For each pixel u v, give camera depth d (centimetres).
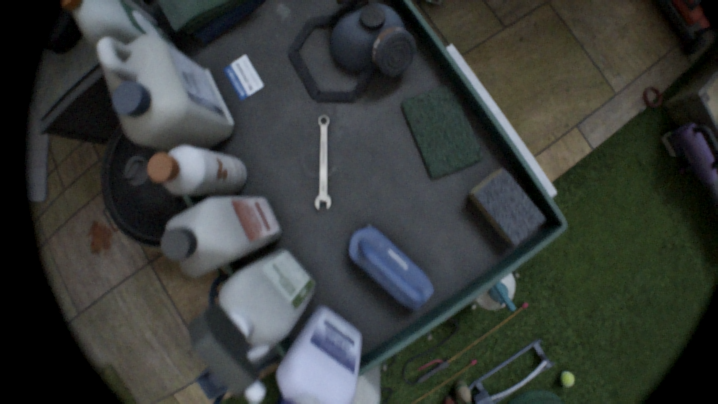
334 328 46.7
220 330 27.4
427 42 56.8
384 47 49.0
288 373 33.8
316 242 53.8
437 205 54.7
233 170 49.4
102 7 37.2
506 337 137.2
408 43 50.9
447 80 57.2
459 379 132.8
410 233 54.1
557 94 148.4
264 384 133.5
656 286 139.7
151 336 134.1
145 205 116.9
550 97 148.2
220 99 54.5
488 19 152.2
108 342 133.0
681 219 143.5
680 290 138.6
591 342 136.8
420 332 48.8
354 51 53.1
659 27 153.5
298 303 41.3
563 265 141.0
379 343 52.0
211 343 25.8
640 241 142.3
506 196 50.6
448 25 151.8
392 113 56.4
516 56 150.3
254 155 55.4
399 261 49.7
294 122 56.1
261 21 58.2
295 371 33.8
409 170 55.3
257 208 47.5
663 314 138.1
